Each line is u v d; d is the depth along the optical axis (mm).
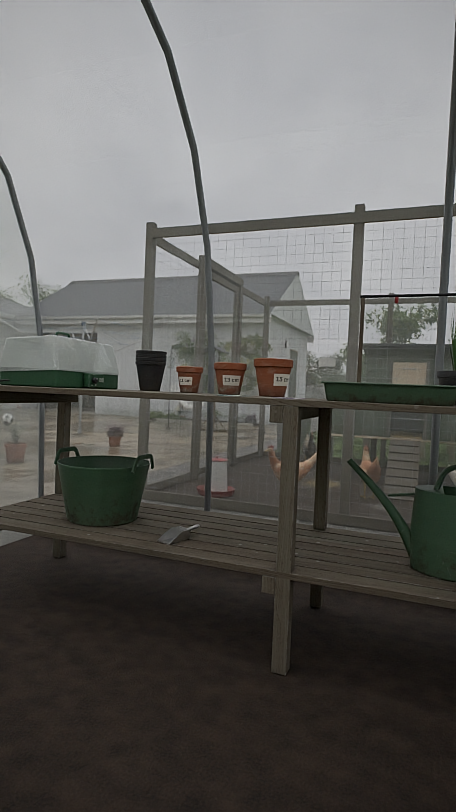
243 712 1347
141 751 1187
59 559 2451
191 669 1542
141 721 1293
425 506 1554
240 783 1104
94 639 1698
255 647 1691
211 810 1030
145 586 2166
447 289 2016
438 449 2105
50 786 1073
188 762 1159
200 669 1545
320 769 1155
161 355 2159
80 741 1212
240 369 2024
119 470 1895
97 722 1282
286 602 1519
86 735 1233
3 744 1191
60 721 1280
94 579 2220
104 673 1501
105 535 1815
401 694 1460
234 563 1580
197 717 1319
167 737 1239
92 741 1213
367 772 1152
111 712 1324
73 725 1267
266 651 1668
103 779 1098
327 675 1542
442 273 2006
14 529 1882
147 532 1878
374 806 1057
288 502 1513
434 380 2099
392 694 1458
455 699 1447
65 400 2384
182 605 1993
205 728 1277
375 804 1062
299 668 1574
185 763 1155
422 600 1384
